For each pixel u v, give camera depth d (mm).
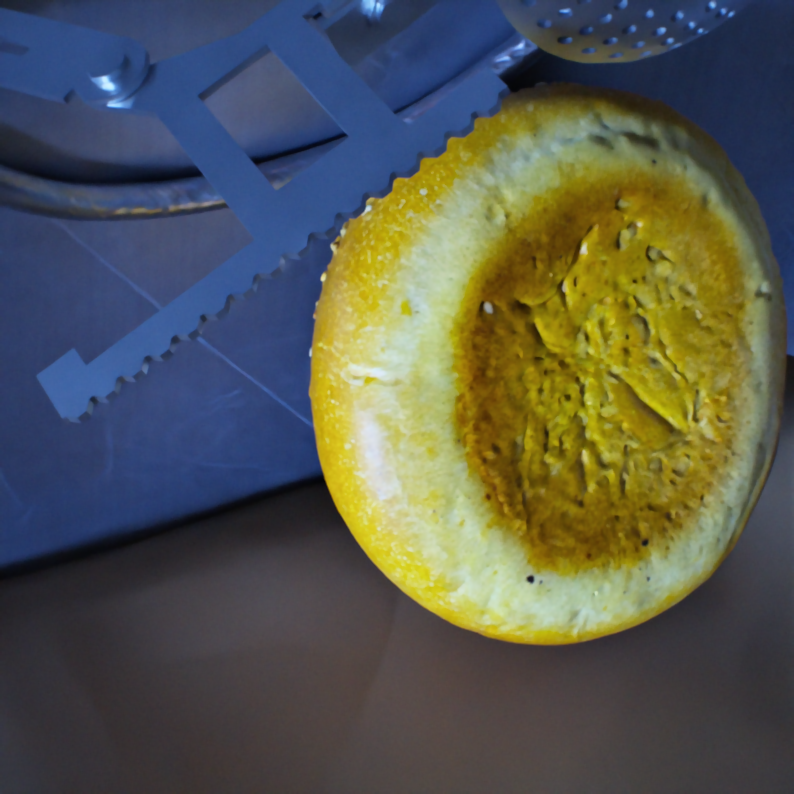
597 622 256
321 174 177
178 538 284
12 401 256
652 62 276
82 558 281
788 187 311
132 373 172
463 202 238
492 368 241
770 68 290
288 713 262
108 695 259
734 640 279
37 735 252
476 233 238
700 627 281
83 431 266
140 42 230
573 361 249
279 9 192
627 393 253
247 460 286
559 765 258
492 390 242
